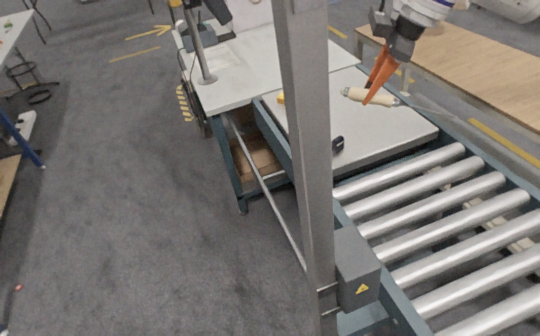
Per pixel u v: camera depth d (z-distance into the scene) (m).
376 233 0.900
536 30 2.975
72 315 1.651
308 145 0.394
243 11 1.997
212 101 1.513
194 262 1.766
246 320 1.504
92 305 1.675
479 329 0.688
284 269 1.658
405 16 0.670
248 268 1.692
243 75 1.649
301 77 0.337
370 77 0.800
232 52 1.864
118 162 2.501
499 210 0.892
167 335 1.509
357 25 3.635
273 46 1.840
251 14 2.024
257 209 1.964
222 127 1.559
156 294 1.665
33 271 1.885
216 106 1.477
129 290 1.704
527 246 1.397
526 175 1.535
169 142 2.588
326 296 0.633
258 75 1.625
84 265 1.861
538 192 0.912
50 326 1.627
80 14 5.683
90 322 1.610
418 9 0.635
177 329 1.522
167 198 2.145
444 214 1.283
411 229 1.712
